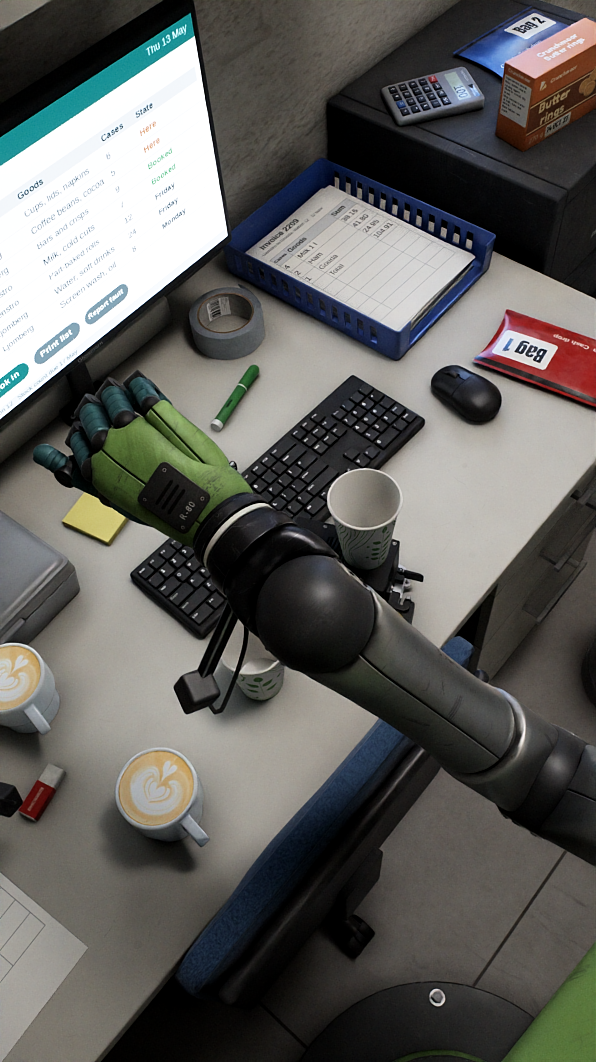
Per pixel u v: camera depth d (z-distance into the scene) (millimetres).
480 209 1429
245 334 1325
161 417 579
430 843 1674
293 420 1286
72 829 999
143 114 1025
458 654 910
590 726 1770
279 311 1405
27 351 1085
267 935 801
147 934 936
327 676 565
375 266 1402
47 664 1109
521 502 1185
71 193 1007
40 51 1040
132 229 1110
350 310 1310
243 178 1440
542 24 1539
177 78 1035
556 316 1357
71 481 626
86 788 1023
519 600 1536
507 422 1257
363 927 1561
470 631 1484
